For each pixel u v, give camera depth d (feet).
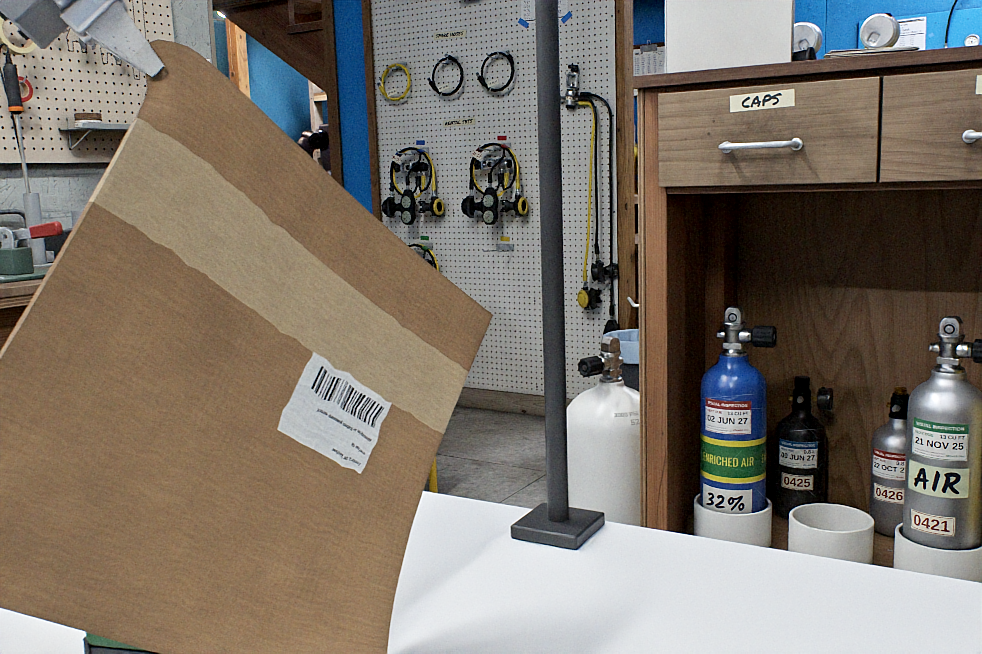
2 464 1.374
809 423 5.574
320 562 1.847
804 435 5.545
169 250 1.534
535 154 12.696
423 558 2.372
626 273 12.278
